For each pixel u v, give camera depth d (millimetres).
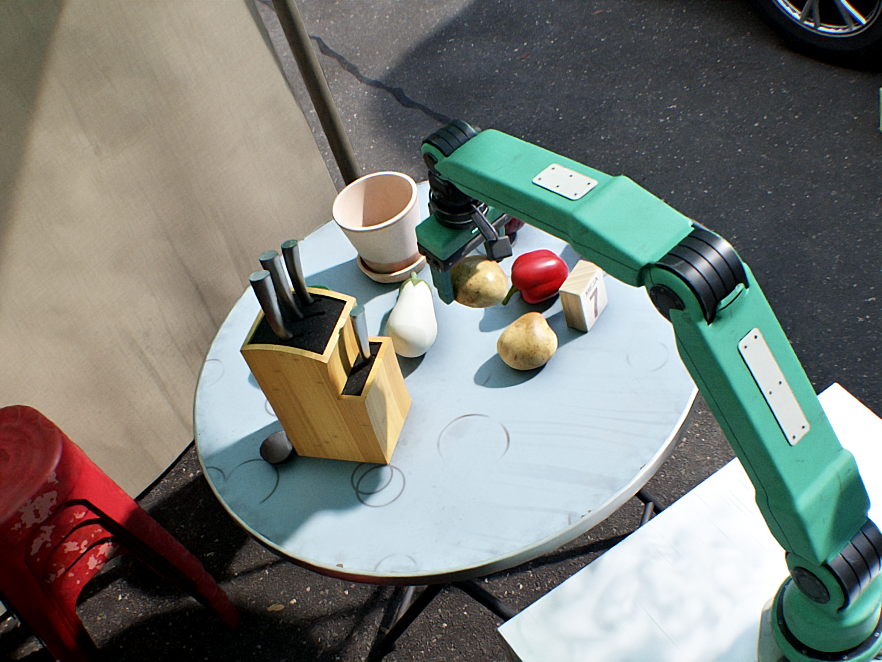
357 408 1448
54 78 2010
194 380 2621
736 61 3121
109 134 2156
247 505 1559
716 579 1343
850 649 1129
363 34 3782
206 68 2227
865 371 2298
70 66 2021
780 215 2666
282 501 1546
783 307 2477
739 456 1024
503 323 1647
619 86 3184
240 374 1734
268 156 2455
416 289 1668
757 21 3229
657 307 975
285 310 1415
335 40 3808
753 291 960
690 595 1340
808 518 1000
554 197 1029
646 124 3035
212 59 2230
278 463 1571
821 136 2814
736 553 1358
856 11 2794
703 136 2938
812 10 2894
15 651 2456
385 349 1481
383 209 1784
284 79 2395
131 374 2464
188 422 2655
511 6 3643
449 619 2209
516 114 3225
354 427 1487
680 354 993
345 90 3568
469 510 1449
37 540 1894
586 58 3323
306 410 1490
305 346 1404
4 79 1935
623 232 977
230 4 2211
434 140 1156
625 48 3305
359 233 1673
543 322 1553
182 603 2417
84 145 2129
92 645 2076
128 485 2588
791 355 982
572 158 3023
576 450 1462
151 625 2401
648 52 3261
